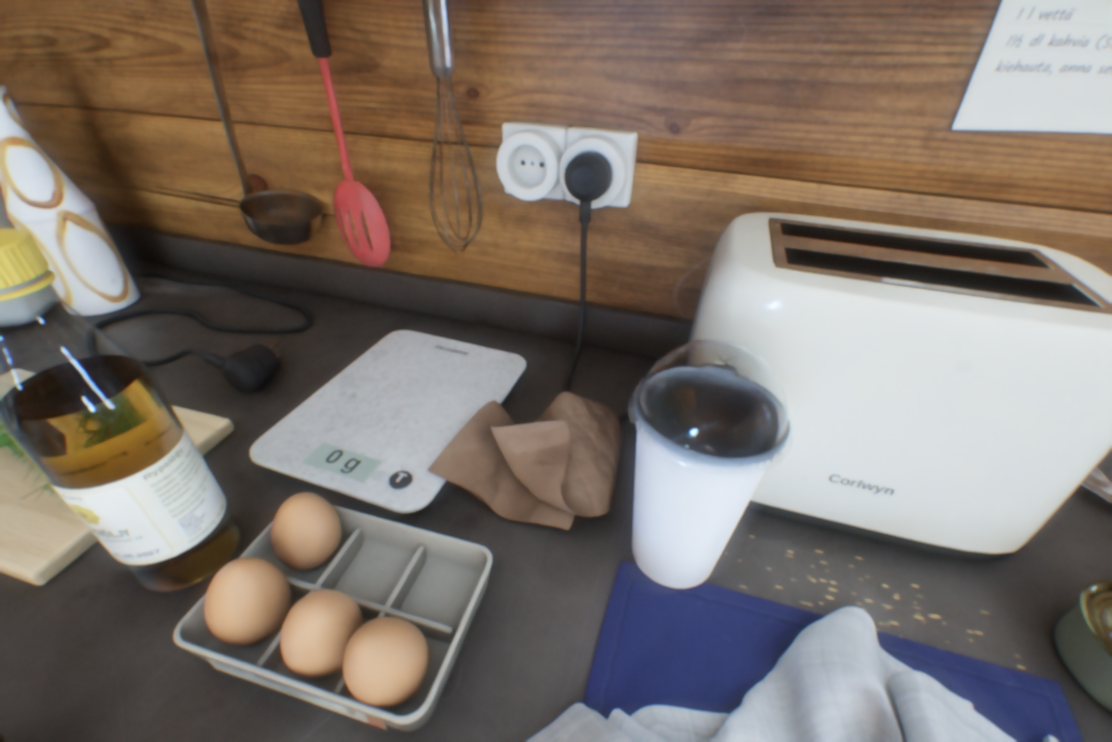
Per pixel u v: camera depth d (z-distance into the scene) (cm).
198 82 56.4
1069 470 29.9
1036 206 40.7
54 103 65.6
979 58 36.0
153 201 68.9
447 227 57.3
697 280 51.9
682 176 47.1
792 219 39.1
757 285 30.2
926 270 32.1
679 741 25.9
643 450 28.8
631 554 35.7
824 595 33.5
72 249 56.6
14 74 63.8
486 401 46.7
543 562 35.0
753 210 46.4
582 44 43.0
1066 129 36.4
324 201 60.3
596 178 42.4
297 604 26.2
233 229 67.4
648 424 26.8
